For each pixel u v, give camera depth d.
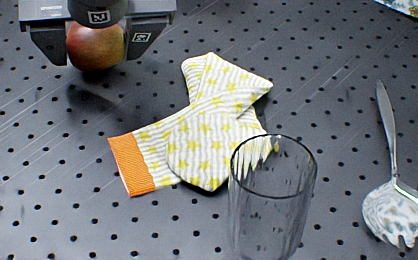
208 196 0.582
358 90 0.683
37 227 0.554
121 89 0.678
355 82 0.692
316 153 0.619
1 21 0.762
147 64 0.707
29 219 0.560
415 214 0.567
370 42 0.742
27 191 0.582
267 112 0.657
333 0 0.801
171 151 0.599
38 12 0.580
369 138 0.634
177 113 0.637
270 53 0.723
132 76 0.693
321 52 0.727
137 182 0.585
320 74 0.700
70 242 0.544
